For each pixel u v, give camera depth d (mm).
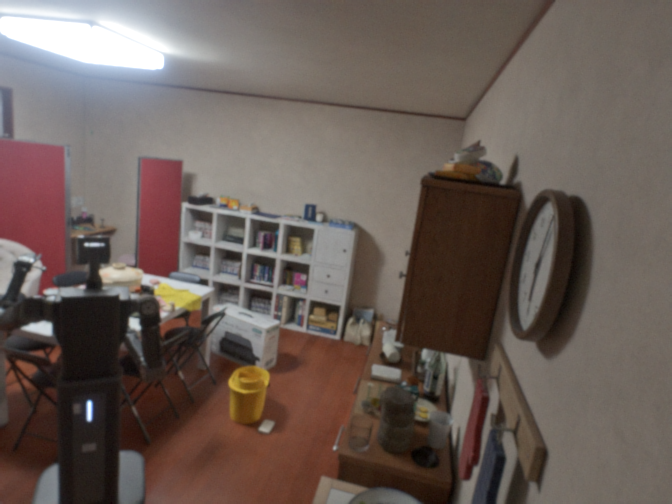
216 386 3311
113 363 1697
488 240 1248
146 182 4018
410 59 2185
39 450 2433
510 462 891
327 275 4344
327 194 4533
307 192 4573
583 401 607
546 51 1219
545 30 1280
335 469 2599
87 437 1707
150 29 2296
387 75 2648
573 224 704
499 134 1831
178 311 2950
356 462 1466
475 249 1260
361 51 2158
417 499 1453
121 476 2016
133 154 4909
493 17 1469
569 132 882
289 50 2344
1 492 2131
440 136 4194
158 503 2190
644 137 564
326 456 2702
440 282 1300
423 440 1604
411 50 2016
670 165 492
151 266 4294
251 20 1885
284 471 2527
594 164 719
